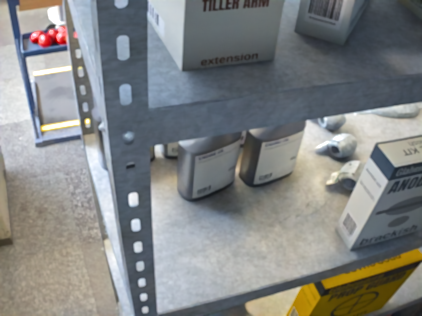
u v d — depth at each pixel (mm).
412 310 1689
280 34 540
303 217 917
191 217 900
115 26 339
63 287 1856
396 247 873
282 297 1273
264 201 942
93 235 2069
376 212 777
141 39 355
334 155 1041
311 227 899
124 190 482
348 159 1050
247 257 839
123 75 376
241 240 867
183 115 433
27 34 2174
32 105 2372
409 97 524
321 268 829
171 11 450
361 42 544
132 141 436
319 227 900
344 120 1102
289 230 891
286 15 581
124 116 408
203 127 454
